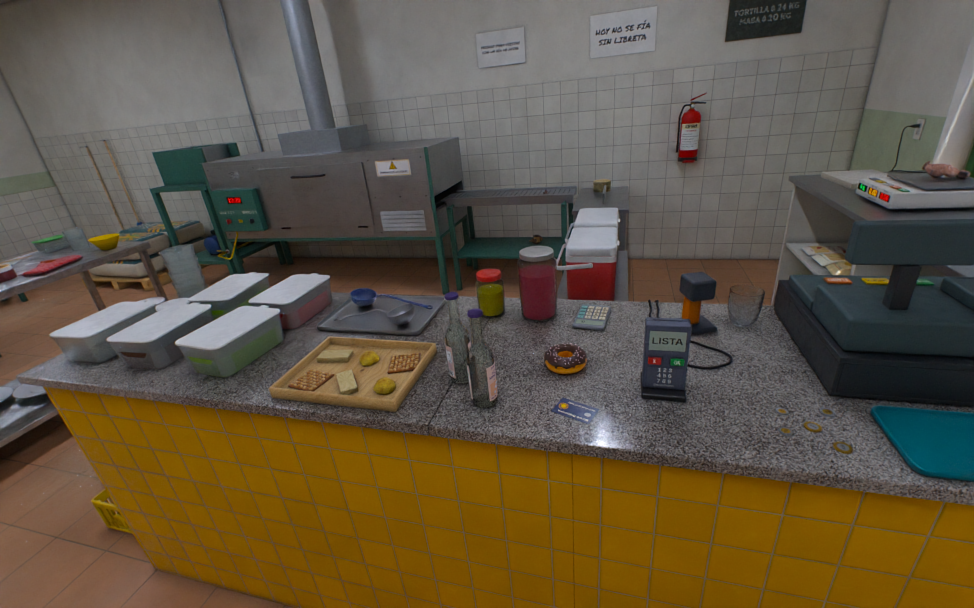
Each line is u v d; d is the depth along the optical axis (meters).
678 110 3.663
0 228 5.460
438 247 3.746
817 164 3.561
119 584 1.689
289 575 1.456
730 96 3.526
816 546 0.845
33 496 2.153
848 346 0.876
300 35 3.609
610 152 3.939
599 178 4.057
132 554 1.804
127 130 5.272
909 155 2.786
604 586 1.058
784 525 0.844
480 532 1.098
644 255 4.242
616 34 3.557
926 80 2.652
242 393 1.129
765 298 3.295
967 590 0.797
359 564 1.312
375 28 4.040
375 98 4.312
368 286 4.283
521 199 3.592
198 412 1.206
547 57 3.765
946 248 0.810
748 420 0.873
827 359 0.923
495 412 0.967
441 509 1.101
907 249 0.827
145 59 4.814
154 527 1.576
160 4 4.501
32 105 5.515
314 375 1.148
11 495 2.174
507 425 0.926
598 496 0.942
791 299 1.125
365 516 1.201
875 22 3.122
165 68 4.794
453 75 4.029
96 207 5.952
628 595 1.048
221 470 1.298
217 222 4.308
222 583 1.619
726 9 3.312
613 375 1.050
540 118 3.976
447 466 1.029
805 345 1.032
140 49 4.779
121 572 1.735
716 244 4.024
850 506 0.789
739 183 3.767
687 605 1.009
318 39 4.221
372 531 1.222
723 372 1.020
